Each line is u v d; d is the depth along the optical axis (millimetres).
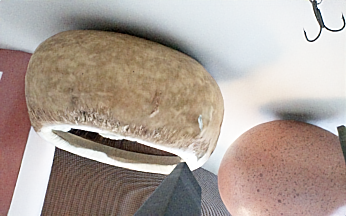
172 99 324
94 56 319
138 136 325
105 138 394
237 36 322
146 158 396
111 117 320
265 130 405
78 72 317
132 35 348
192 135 330
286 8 285
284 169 386
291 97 385
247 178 395
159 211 163
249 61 348
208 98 334
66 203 521
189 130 329
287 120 413
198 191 182
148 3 309
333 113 396
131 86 320
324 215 387
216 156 551
